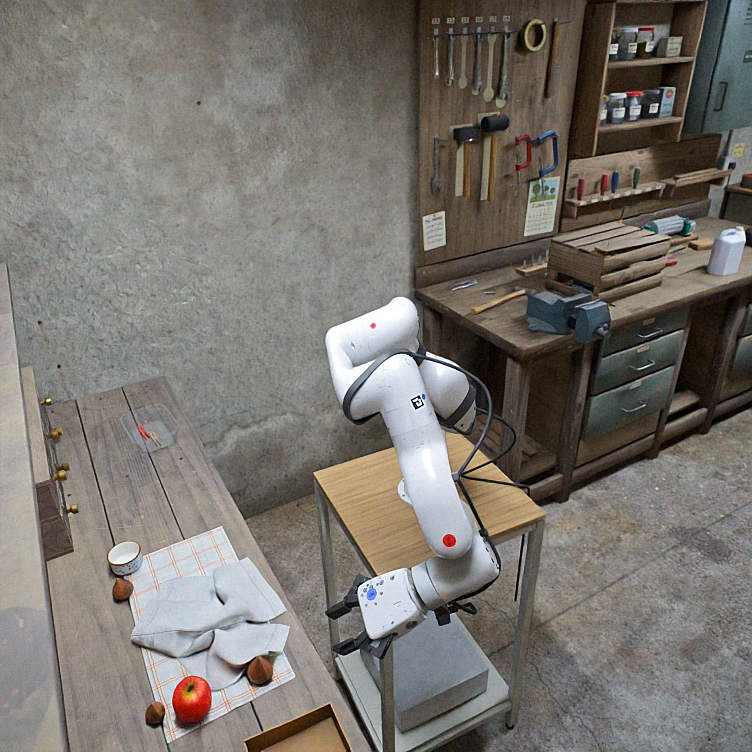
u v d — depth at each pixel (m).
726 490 2.690
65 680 1.104
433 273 2.541
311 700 1.054
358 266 2.376
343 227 2.272
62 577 1.316
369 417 1.042
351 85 2.060
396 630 1.000
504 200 2.554
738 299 2.692
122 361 2.070
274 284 2.230
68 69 1.655
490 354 2.827
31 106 1.649
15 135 1.658
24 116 1.650
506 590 2.256
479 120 2.328
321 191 2.168
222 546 1.378
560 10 2.301
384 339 1.051
